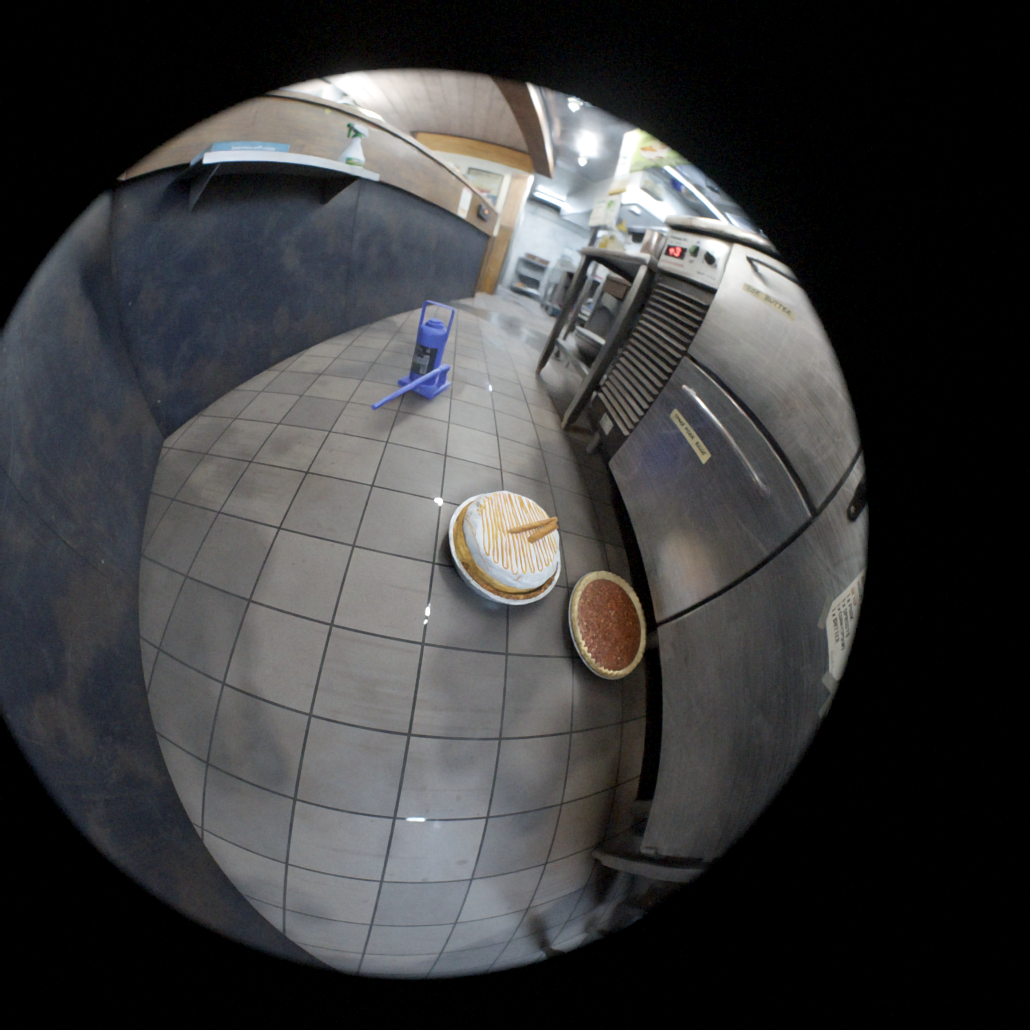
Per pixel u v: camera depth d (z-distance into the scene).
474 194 0.968
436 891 0.156
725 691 0.163
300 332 0.847
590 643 0.424
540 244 3.466
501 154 1.005
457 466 0.664
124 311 0.239
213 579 0.409
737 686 0.145
